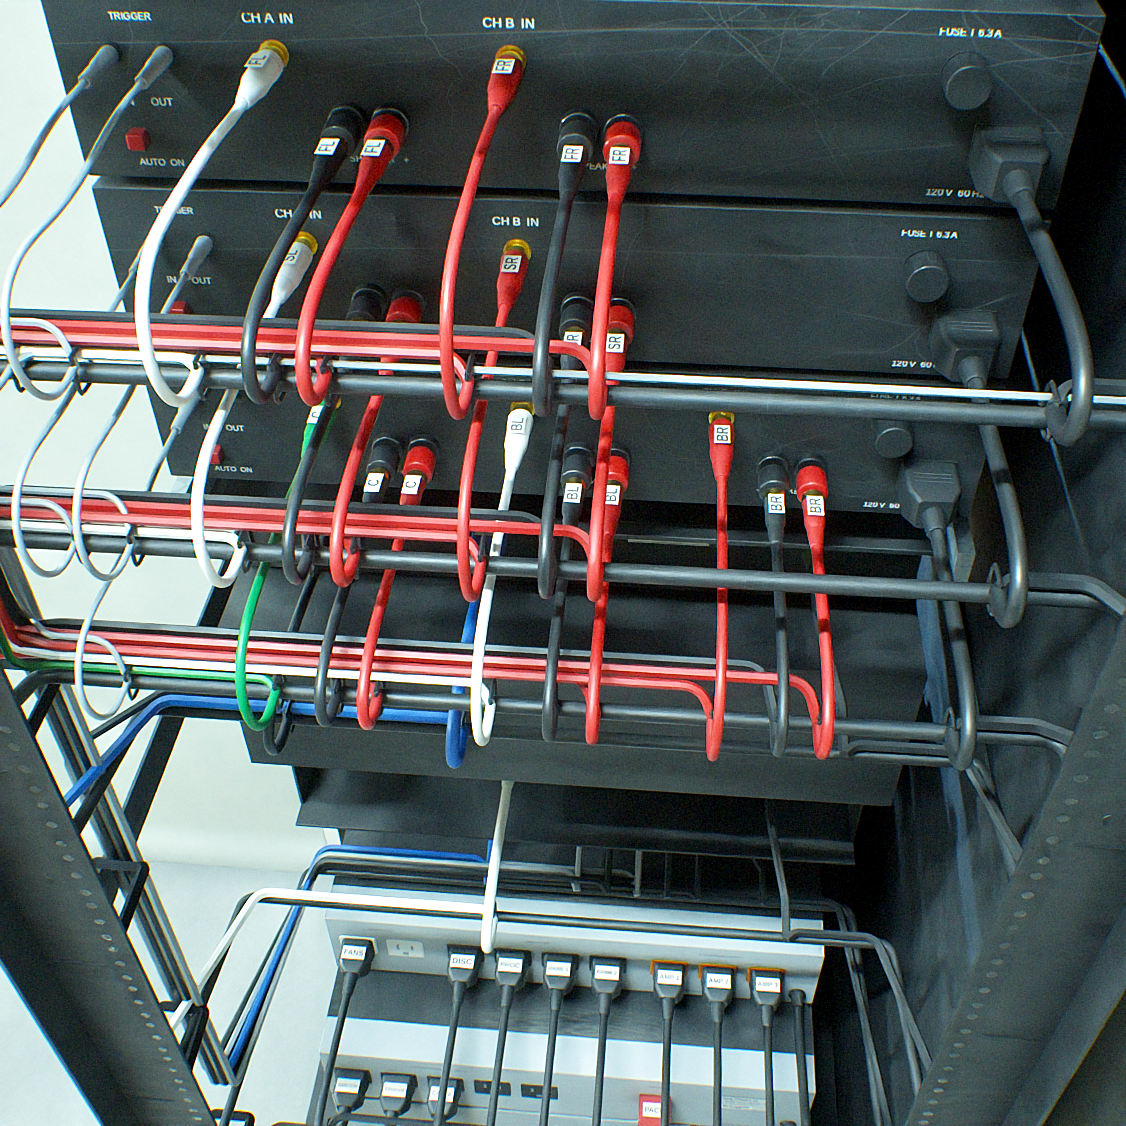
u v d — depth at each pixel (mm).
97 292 1063
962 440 636
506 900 1119
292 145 559
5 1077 1454
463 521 464
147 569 1288
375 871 1116
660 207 564
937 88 516
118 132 561
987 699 856
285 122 552
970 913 866
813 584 517
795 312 594
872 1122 1156
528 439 627
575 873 1108
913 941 1036
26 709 1467
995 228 556
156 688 599
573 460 648
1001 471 506
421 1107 1171
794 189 552
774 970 1099
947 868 938
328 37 524
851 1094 1271
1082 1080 1096
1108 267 664
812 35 506
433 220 578
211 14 521
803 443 646
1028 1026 668
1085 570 676
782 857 985
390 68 531
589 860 1148
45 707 615
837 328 598
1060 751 566
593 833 1003
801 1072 1062
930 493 628
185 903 1621
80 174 463
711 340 609
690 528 717
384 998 1147
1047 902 587
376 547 821
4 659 635
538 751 854
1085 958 618
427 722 718
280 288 558
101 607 1334
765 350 610
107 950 700
